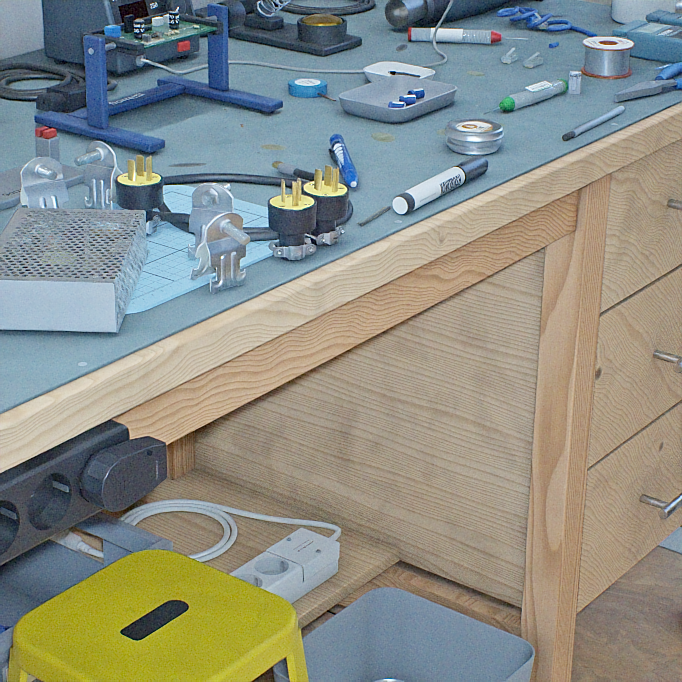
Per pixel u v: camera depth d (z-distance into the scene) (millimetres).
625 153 1653
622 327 1822
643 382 1902
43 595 1908
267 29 1956
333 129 1639
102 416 1137
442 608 1944
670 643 2275
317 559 1947
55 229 1257
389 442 2005
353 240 1363
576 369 1757
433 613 1954
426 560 2029
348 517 2086
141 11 1803
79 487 1134
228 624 1454
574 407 1776
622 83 1805
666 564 2459
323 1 2142
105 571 1529
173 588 1505
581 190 1681
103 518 1801
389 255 1366
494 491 1931
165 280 1271
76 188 1471
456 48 1933
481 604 1968
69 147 1577
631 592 2389
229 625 1453
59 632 1440
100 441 1139
